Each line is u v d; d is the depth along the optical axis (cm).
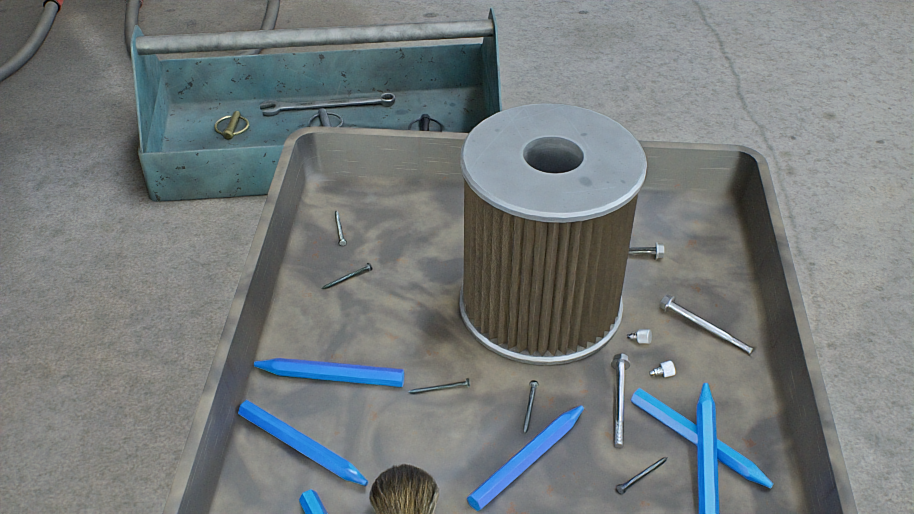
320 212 86.6
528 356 73.5
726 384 72.6
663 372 72.5
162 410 98.9
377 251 83.0
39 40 147.7
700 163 86.6
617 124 71.0
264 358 74.3
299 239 84.1
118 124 134.4
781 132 133.4
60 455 94.9
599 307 71.8
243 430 69.4
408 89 139.4
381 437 69.0
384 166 89.1
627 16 155.9
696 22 154.6
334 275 80.9
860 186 125.0
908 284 112.2
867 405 99.5
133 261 114.7
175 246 116.6
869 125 134.6
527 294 69.9
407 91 139.5
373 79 137.7
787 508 65.0
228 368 68.5
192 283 112.1
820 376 67.2
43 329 106.9
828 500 61.6
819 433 64.3
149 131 122.2
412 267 81.6
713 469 65.0
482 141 69.5
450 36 121.6
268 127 133.5
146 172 119.1
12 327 107.1
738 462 66.3
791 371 70.5
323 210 86.8
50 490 92.1
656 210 86.9
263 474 66.8
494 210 66.0
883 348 105.1
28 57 145.1
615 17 155.7
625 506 65.0
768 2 159.3
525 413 70.6
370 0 159.5
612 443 68.7
